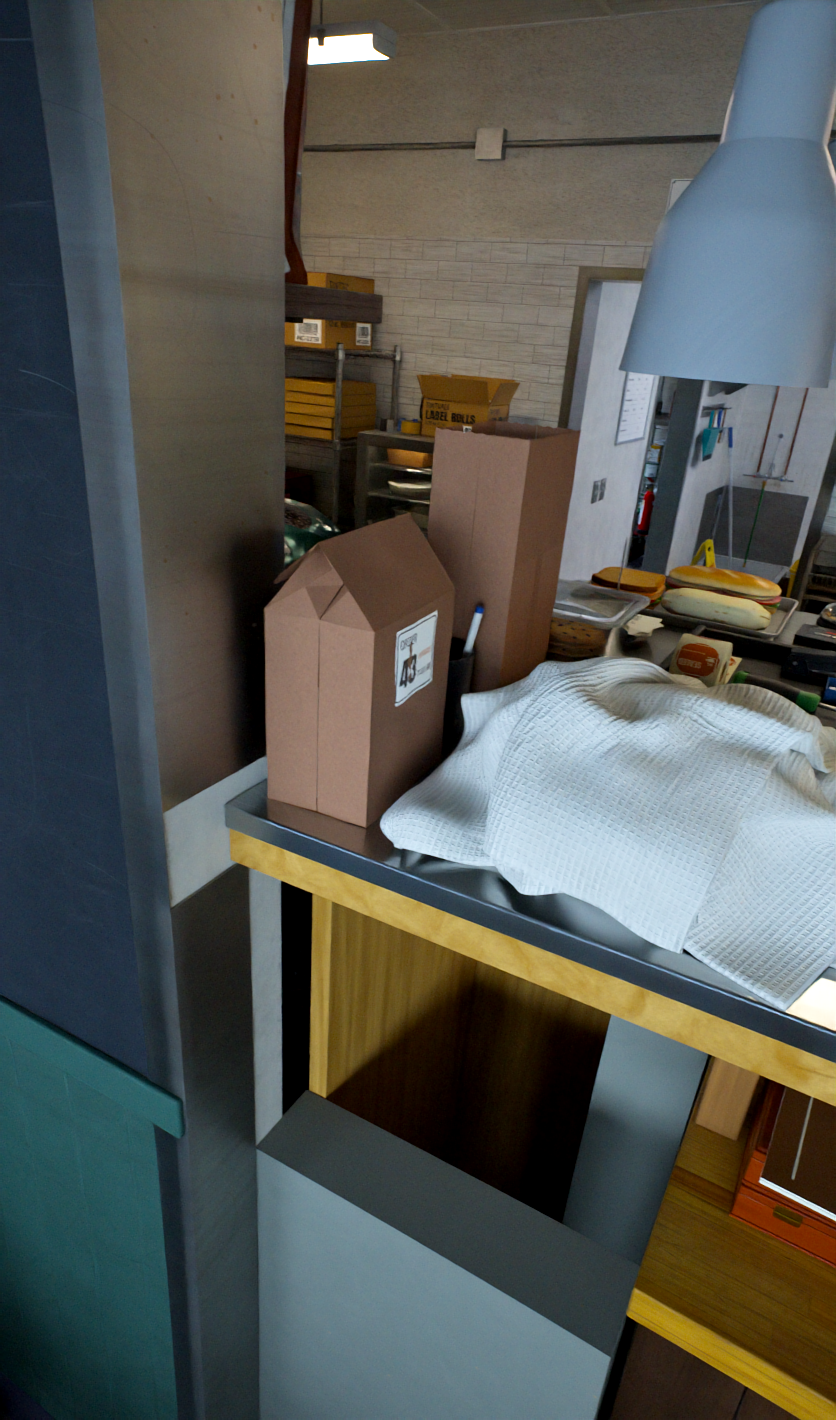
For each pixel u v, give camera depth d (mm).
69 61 475
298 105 758
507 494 850
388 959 1140
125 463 568
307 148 3539
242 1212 1034
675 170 2980
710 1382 1148
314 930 977
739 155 642
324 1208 995
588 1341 853
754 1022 584
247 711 751
